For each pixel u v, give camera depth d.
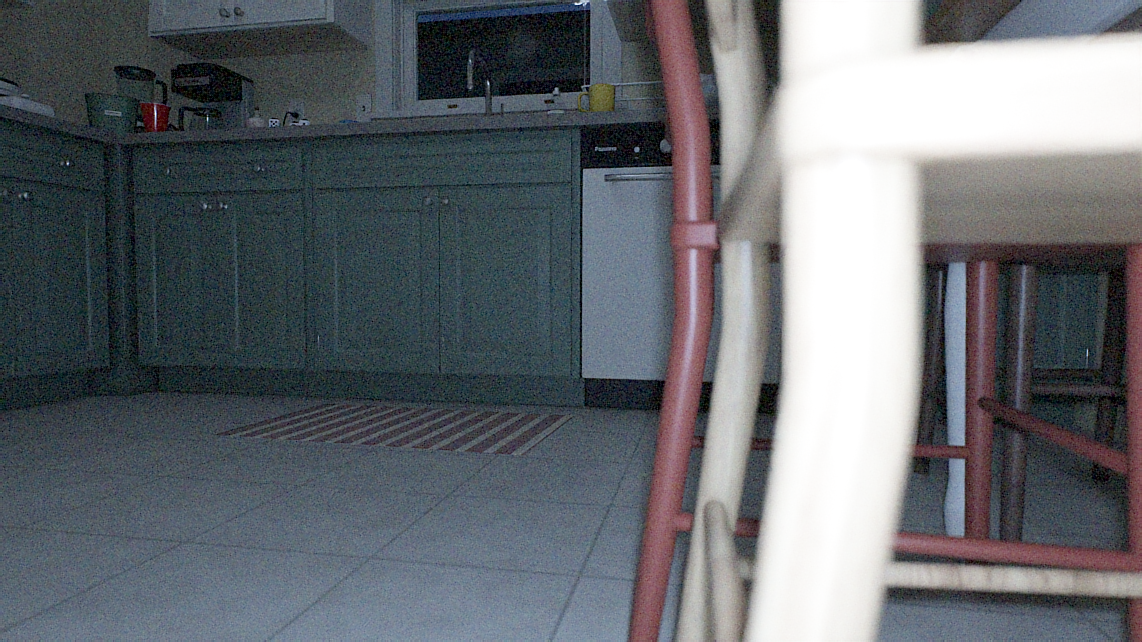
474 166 2.183
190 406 2.229
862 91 0.175
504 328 2.185
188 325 2.407
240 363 2.373
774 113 0.207
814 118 0.181
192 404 2.267
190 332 2.406
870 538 0.189
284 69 2.946
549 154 2.137
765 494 1.302
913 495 1.299
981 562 0.920
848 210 0.185
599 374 2.139
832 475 0.189
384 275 2.255
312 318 2.333
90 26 3.002
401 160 2.230
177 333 2.417
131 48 3.086
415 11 2.900
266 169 2.320
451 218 2.201
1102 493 1.316
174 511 1.193
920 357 1.956
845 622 0.190
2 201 2.037
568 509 1.211
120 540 1.057
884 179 0.184
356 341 2.288
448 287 2.213
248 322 2.360
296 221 2.306
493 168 2.174
